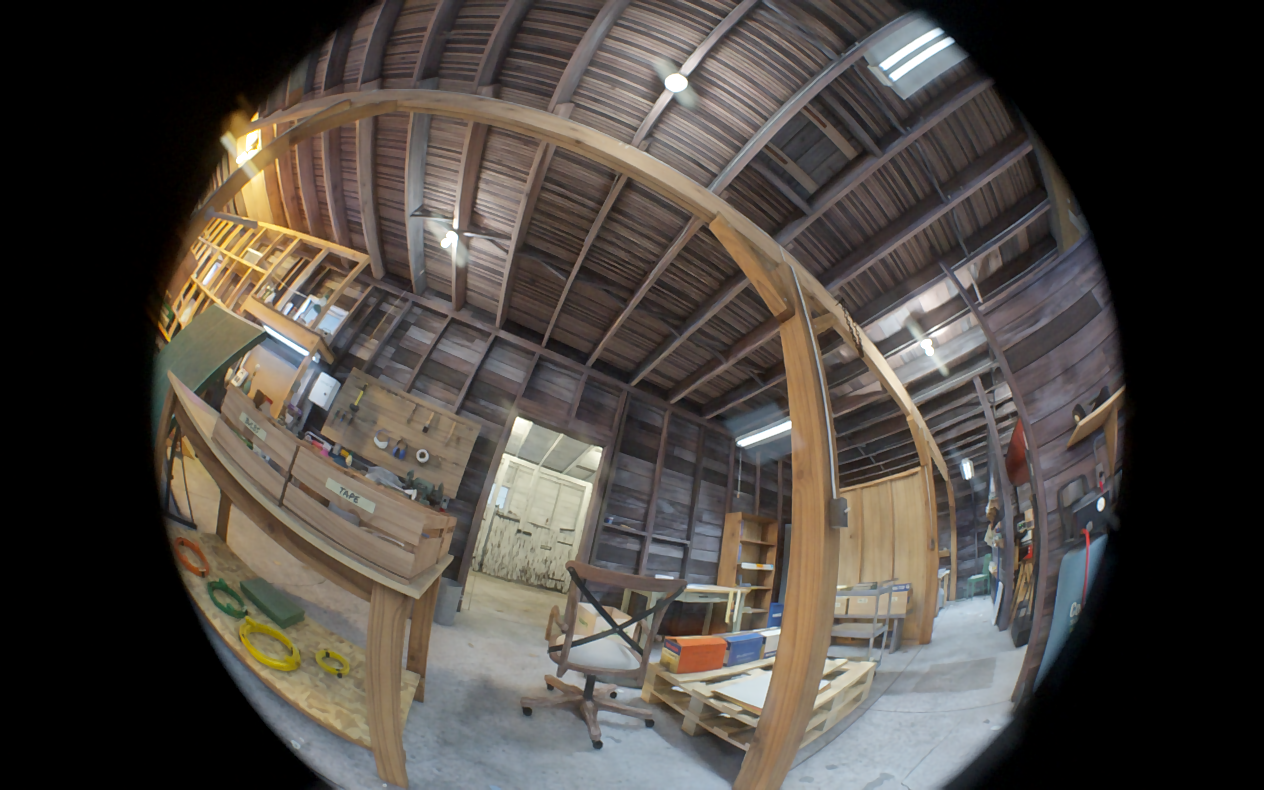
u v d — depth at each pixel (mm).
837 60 485
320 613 680
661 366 3731
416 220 1973
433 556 646
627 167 1223
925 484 2338
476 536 2355
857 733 539
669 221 2023
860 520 3032
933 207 1012
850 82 642
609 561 2965
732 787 398
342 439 1924
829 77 611
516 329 3408
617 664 1034
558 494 7058
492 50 657
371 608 366
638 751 699
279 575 619
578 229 2202
